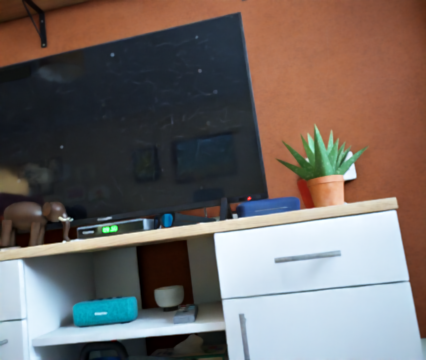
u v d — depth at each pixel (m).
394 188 1.228
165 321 1.003
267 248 0.875
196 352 1.147
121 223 0.997
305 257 0.814
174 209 1.122
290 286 0.856
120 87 1.198
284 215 0.875
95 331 0.988
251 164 1.093
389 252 0.824
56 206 1.104
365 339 0.815
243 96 1.119
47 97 1.245
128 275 1.329
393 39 1.280
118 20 1.487
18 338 0.968
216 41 1.154
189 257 1.295
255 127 1.103
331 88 1.301
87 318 1.058
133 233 0.941
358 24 1.307
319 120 1.297
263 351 0.851
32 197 1.215
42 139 1.231
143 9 1.471
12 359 0.964
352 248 0.840
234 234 0.892
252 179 1.087
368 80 1.280
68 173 1.200
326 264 0.846
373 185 1.241
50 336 0.997
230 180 1.099
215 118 1.128
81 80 1.228
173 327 0.926
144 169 1.153
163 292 1.139
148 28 1.458
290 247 0.865
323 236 0.854
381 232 0.832
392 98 1.259
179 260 1.336
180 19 1.437
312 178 0.981
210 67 1.149
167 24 1.445
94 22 1.506
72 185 1.193
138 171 1.156
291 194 1.288
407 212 1.212
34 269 1.045
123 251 1.342
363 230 0.839
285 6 1.364
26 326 0.984
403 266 0.816
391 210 0.852
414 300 1.181
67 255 1.210
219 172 1.108
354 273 0.833
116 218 1.153
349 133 1.273
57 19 1.540
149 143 1.159
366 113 1.270
